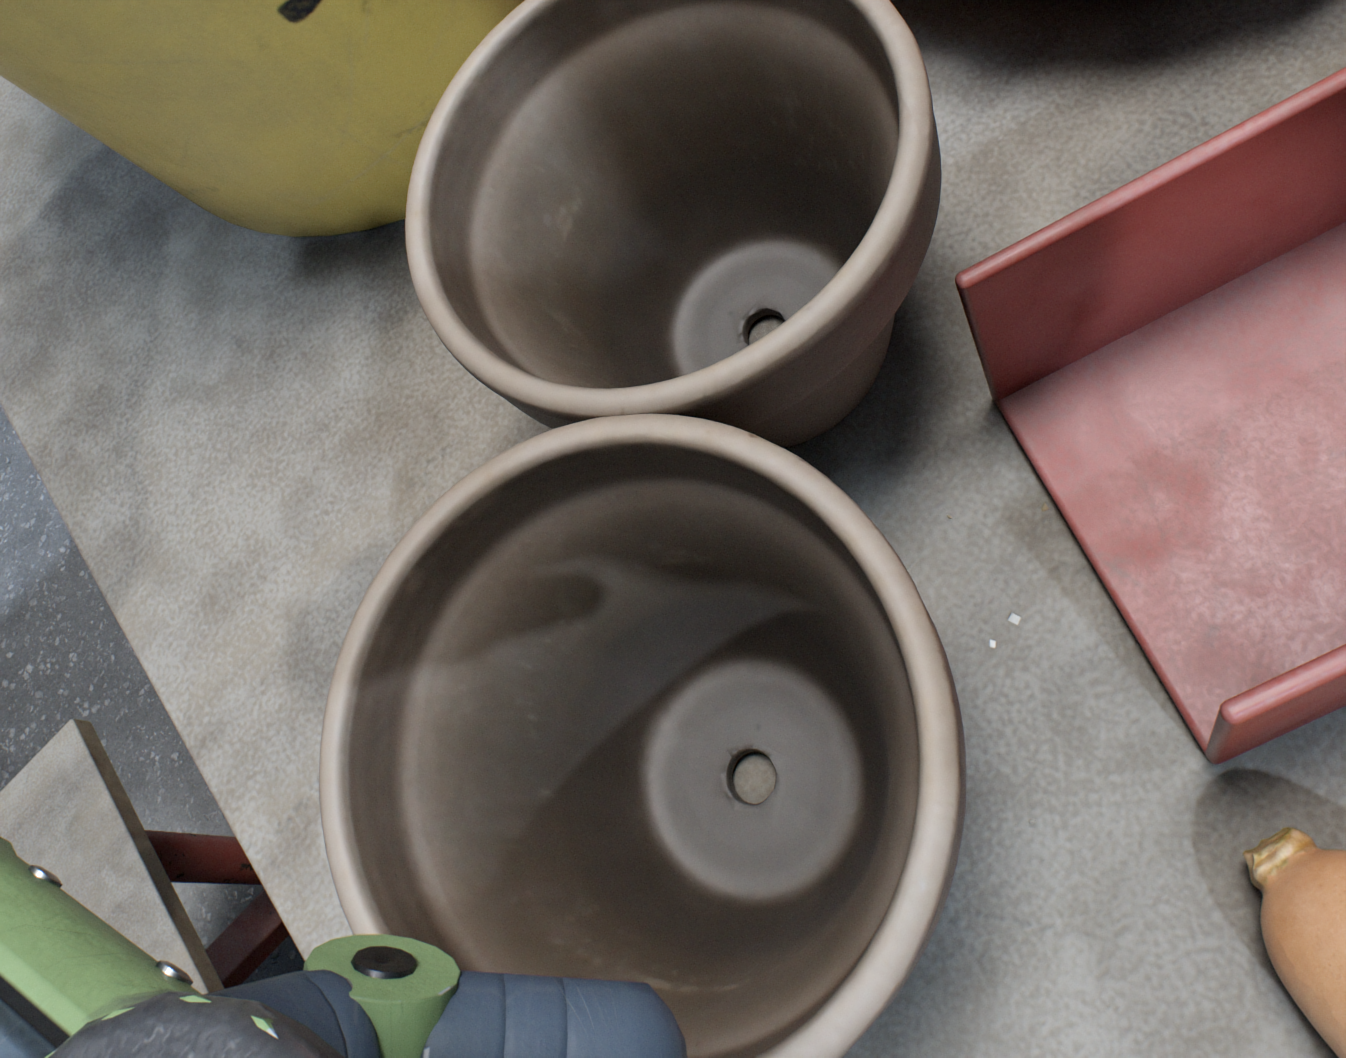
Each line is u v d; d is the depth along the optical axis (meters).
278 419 0.390
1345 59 0.311
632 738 0.295
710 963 0.243
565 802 0.273
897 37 0.246
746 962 0.241
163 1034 0.051
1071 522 0.285
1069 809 0.266
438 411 0.369
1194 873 0.253
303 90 0.339
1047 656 0.280
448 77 0.356
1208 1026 0.241
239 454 0.390
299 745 0.340
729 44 0.295
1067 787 0.268
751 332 0.342
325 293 0.405
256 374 0.401
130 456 0.407
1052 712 0.275
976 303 0.256
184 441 0.401
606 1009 0.114
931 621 0.207
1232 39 0.325
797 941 0.241
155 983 0.061
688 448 0.227
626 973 0.233
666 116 0.314
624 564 0.265
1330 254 0.289
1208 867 0.252
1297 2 0.322
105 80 0.329
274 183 0.379
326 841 0.219
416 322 0.386
